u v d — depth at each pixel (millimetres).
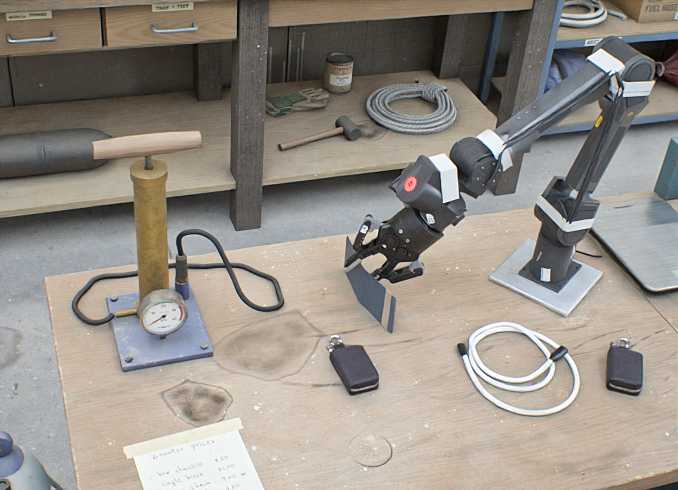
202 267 1638
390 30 3826
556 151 3877
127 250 3123
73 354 1450
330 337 1518
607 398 1465
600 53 1462
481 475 1322
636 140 4006
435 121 3536
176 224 3261
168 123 3424
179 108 3519
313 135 3376
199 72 3503
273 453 1324
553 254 1631
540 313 1618
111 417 1354
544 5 3133
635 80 1443
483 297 1641
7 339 2743
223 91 3653
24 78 3429
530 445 1375
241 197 3176
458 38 3799
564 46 3596
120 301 1539
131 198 3046
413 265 1550
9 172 2992
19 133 3287
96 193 3032
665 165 1919
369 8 2933
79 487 1252
